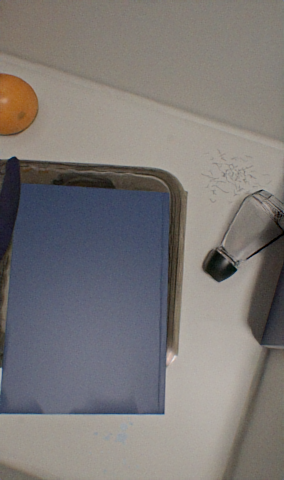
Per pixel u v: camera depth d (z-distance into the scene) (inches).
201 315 20.66
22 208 17.88
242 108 20.54
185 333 20.53
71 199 18.19
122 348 17.45
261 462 16.50
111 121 22.52
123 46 19.37
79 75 22.70
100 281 17.78
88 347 17.29
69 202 18.16
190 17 16.49
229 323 20.56
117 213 18.34
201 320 20.62
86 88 22.89
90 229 18.09
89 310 17.54
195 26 16.82
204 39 17.29
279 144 21.99
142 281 18.00
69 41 20.37
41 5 18.75
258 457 16.95
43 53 21.99
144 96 22.43
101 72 21.78
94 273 17.81
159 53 18.98
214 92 20.15
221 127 22.26
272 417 16.99
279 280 20.05
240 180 21.79
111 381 17.19
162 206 18.64
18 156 22.31
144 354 17.52
